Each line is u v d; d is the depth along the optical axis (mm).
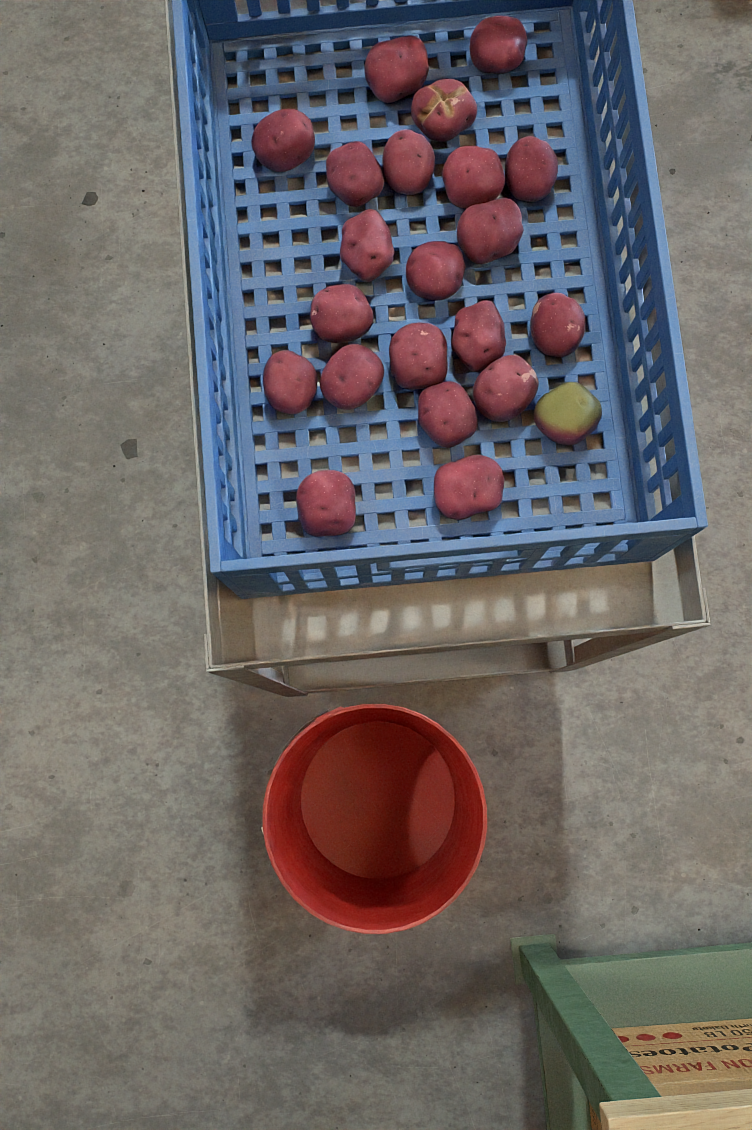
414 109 1031
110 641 1799
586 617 994
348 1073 1683
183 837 1746
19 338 1887
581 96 1062
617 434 1007
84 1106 1684
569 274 1048
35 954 1722
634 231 956
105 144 1942
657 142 1921
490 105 1078
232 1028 1698
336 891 1547
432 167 1022
